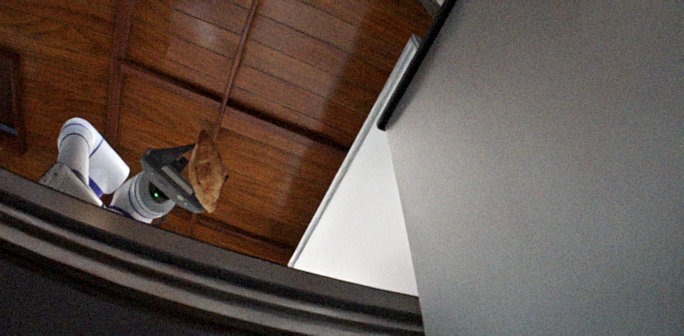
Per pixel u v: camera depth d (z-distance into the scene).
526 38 0.213
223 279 0.304
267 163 1.932
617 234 0.125
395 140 0.356
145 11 1.477
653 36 0.128
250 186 2.021
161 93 1.704
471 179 0.229
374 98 1.720
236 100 1.729
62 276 0.255
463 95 0.266
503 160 0.206
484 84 0.245
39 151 1.836
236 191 2.043
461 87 0.272
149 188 0.725
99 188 1.125
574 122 0.163
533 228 0.169
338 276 1.151
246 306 0.304
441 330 0.209
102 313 0.347
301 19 1.516
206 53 1.596
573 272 0.140
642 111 0.128
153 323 0.355
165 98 1.720
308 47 1.585
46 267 0.252
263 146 1.873
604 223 0.133
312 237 1.548
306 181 1.997
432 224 0.255
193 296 0.281
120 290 0.260
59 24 1.446
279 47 1.585
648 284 0.106
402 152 0.335
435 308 0.221
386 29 1.538
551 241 0.156
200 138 0.603
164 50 1.582
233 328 0.297
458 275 0.212
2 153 1.806
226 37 1.556
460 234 0.223
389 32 1.545
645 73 0.129
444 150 0.270
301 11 1.497
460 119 0.261
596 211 0.138
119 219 0.286
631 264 0.115
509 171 0.198
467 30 0.285
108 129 1.798
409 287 0.762
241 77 1.663
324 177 1.980
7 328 0.391
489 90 0.237
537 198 0.173
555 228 0.157
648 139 0.122
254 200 2.078
